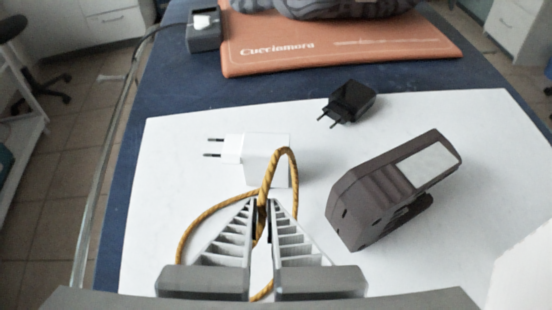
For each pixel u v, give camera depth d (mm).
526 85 1668
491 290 214
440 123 351
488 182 293
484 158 314
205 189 294
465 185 292
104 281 233
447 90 398
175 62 445
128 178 306
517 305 166
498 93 394
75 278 272
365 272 239
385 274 237
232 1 501
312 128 345
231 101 381
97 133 1404
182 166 312
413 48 440
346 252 251
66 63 1878
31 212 1100
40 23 1576
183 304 67
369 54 425
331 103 344
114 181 303
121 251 253
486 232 256
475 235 255
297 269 86
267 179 169
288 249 111
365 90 351
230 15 512
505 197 280
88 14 1626
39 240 1019
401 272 237
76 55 1896
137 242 256
